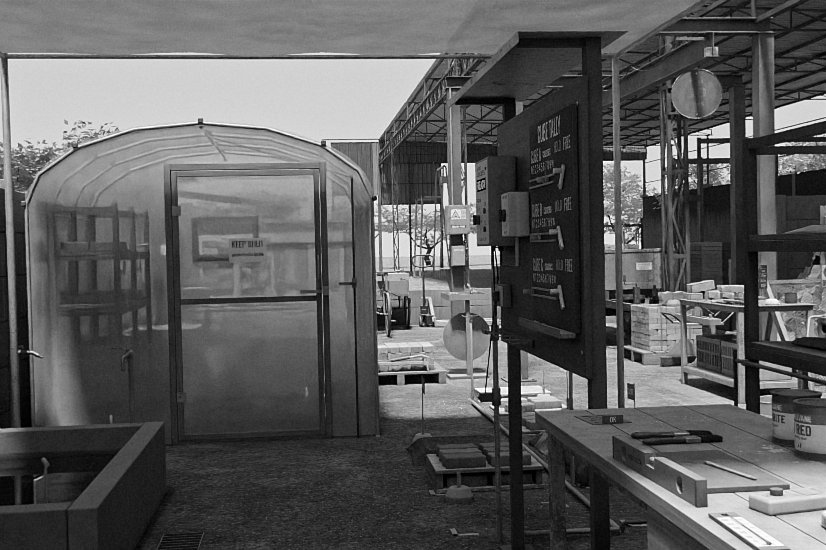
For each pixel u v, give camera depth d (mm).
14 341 6554
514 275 4137
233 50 6340
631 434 2533
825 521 1705
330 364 7146
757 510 1829
